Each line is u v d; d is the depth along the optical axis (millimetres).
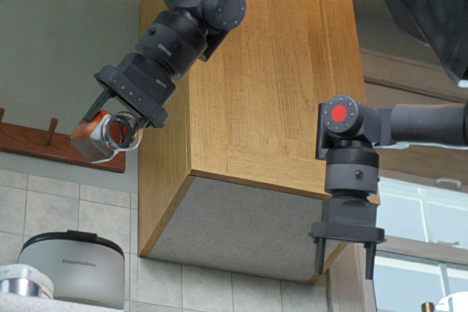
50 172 2423
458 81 1508
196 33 1770
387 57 2975
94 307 1532
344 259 2551
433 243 2788
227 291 2399
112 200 2428
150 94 1759
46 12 2675
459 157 2925
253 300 2409
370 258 1938
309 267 2431
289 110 2315
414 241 2770
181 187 2184
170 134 2311
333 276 2505
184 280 2377
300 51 2424
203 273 2404
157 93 1763
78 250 1901
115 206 2422
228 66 2334
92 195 2418
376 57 2965
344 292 2497
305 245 2362
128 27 2740
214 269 2422
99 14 2731
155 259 2383
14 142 2413
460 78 1485
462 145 1866
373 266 1937
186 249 2357
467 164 2919
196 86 2261
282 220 2286
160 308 2318
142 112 1764
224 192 2203
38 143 2433
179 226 2289
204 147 2180
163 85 1767
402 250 2743
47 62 2591
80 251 1901
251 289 2424
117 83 1738
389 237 2749
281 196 2220
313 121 2321
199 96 2249
